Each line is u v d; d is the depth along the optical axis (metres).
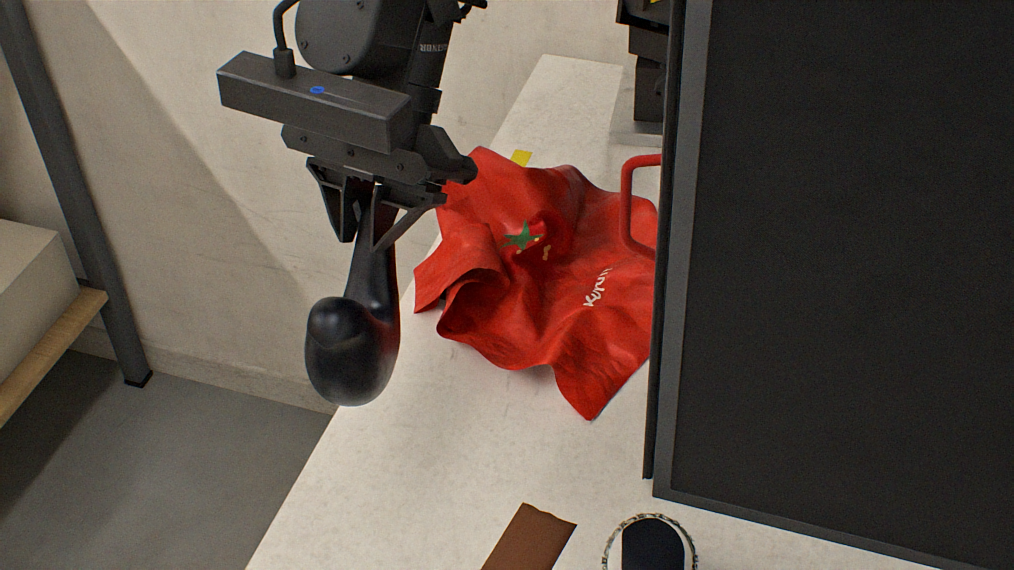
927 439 0.796
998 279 0.693
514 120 1.317
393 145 0.704
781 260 0.738
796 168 0.690
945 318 0.725
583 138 1.287
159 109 1.732
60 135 1.787
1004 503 0.811
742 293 0.767
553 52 1.436
